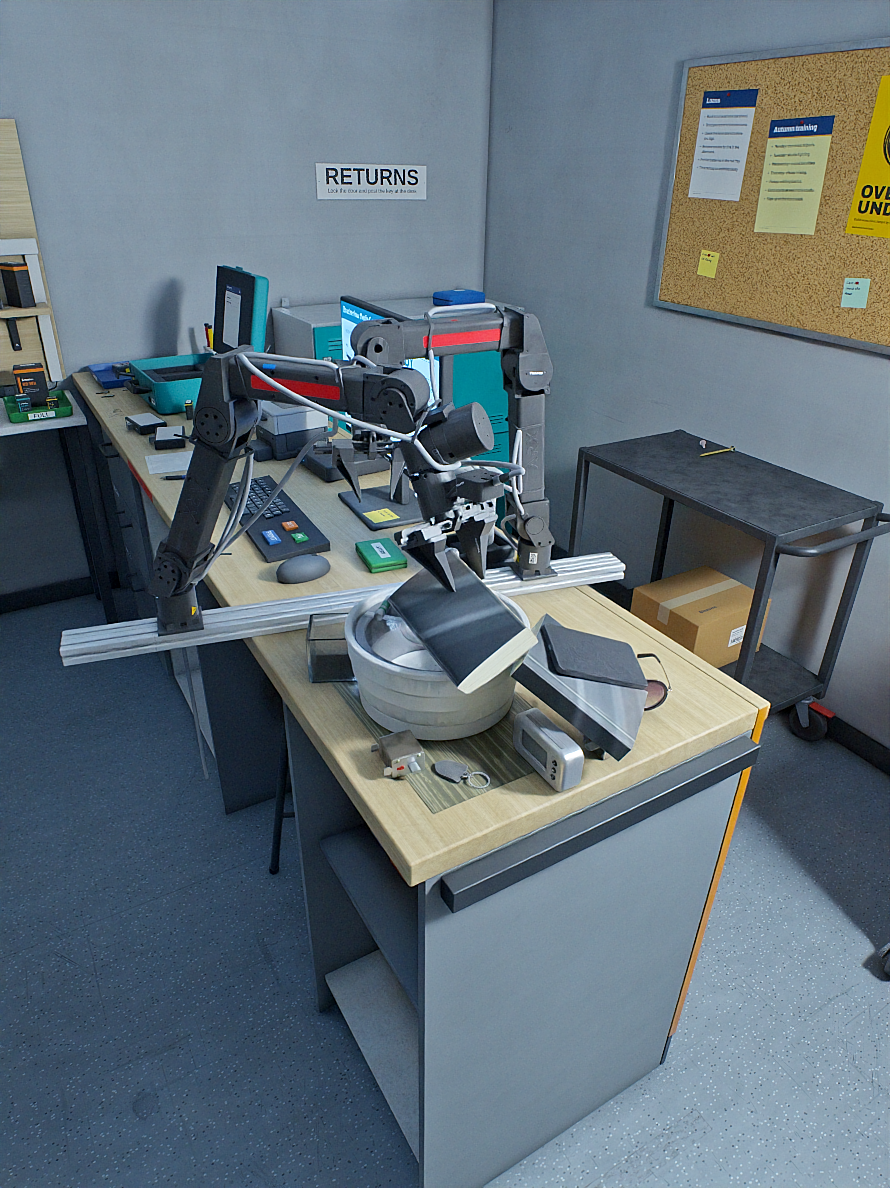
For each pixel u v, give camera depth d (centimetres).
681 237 254.5
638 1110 148.5
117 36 249.8
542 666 94.9
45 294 270.3
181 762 234.6
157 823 212.4
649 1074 154.7
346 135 300.6
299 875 197.9
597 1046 134.9
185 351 304.6
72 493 297.5
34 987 168.2
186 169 277.3
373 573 147.0
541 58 291.5
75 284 274.9
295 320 293.6
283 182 296.3
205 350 298.5
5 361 272.7
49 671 275.0
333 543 158.4
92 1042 157.8
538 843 93.8
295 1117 146.2
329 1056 156.9
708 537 277.7
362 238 321.6
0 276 261.0
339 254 319.5
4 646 288.6
